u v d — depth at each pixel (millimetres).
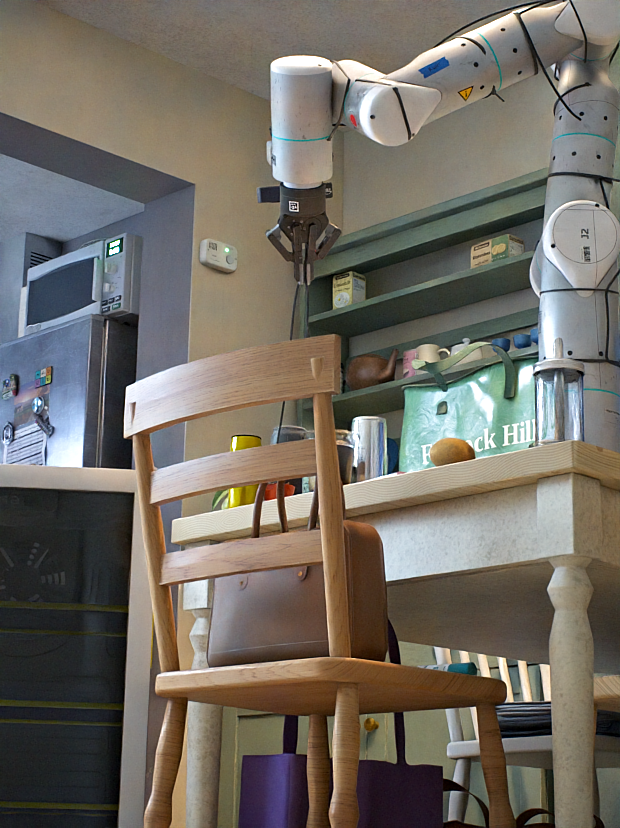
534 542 2520
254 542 2515
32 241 6539
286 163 2914
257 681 2473
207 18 4916
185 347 5027
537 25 2874
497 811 2590
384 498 2690
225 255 5131
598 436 2690
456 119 5285
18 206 6293
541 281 2800
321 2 4815
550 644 2445
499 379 3291
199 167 5164
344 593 2421
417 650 4361
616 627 3109
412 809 3022
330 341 2452
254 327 5207
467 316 5095
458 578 2670
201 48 5091
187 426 4960
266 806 2885
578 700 2404
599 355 2727
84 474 3140
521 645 3351
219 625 2653
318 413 2442
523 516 2543
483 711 2623
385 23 4923
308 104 2870
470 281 4883
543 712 3565
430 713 4302
